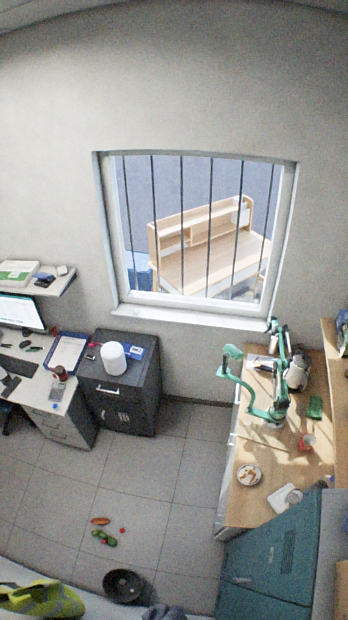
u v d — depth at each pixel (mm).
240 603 880
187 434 2576
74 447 2468
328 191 1313
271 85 1029
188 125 1240
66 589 923
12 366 2162
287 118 1121
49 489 2161
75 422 2106
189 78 1076
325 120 1077
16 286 1822
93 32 944
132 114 1236
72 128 1314
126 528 1961
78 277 2009
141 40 965
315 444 1558
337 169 1223
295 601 455
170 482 2258
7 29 858
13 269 1880
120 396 2079
